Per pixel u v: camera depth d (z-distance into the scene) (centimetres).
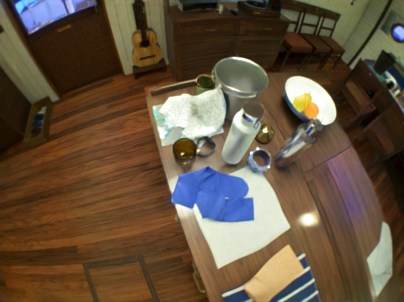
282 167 62.6
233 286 44.6
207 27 140.8
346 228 52.6
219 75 67.4
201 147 66.5
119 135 166.4
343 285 41.3
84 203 133.3
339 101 212.3
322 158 67.0
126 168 151.8
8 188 125.7
